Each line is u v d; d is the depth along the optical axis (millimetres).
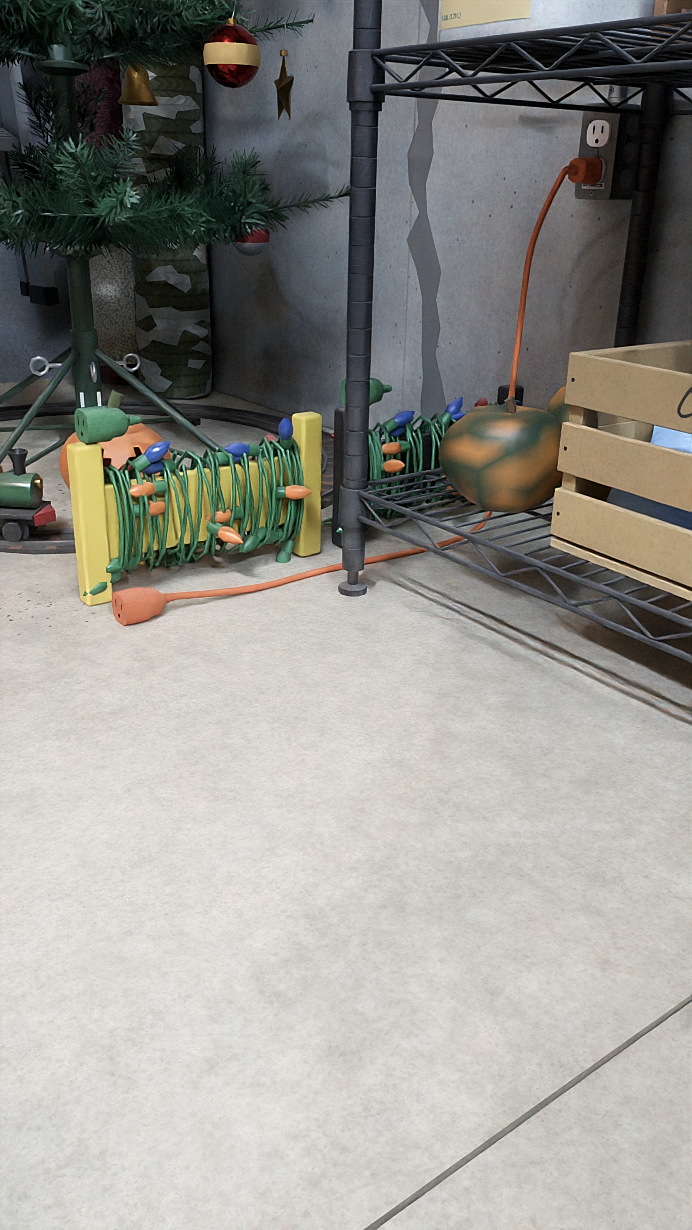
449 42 825
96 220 1248
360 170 942
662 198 1206
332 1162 474
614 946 612
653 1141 489
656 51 685
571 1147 485
